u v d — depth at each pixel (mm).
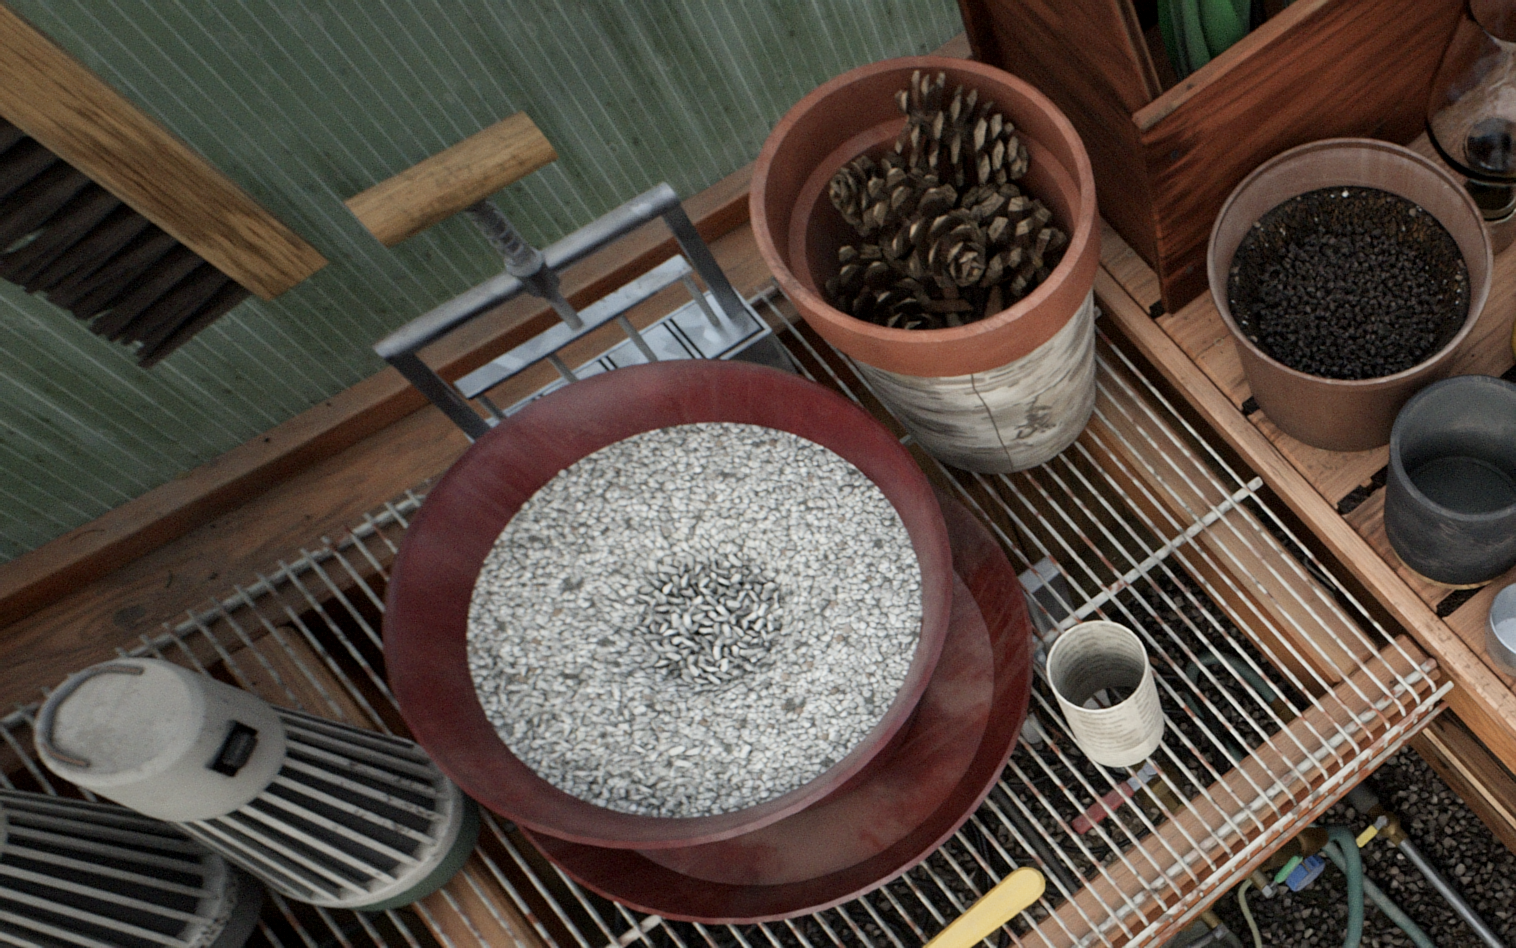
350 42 735
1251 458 860
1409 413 767
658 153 877
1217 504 861
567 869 737
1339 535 838
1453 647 815
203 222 667
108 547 829
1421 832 1622
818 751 678
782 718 683
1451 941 1583
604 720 680
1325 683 813
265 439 848
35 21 660
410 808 720
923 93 725
